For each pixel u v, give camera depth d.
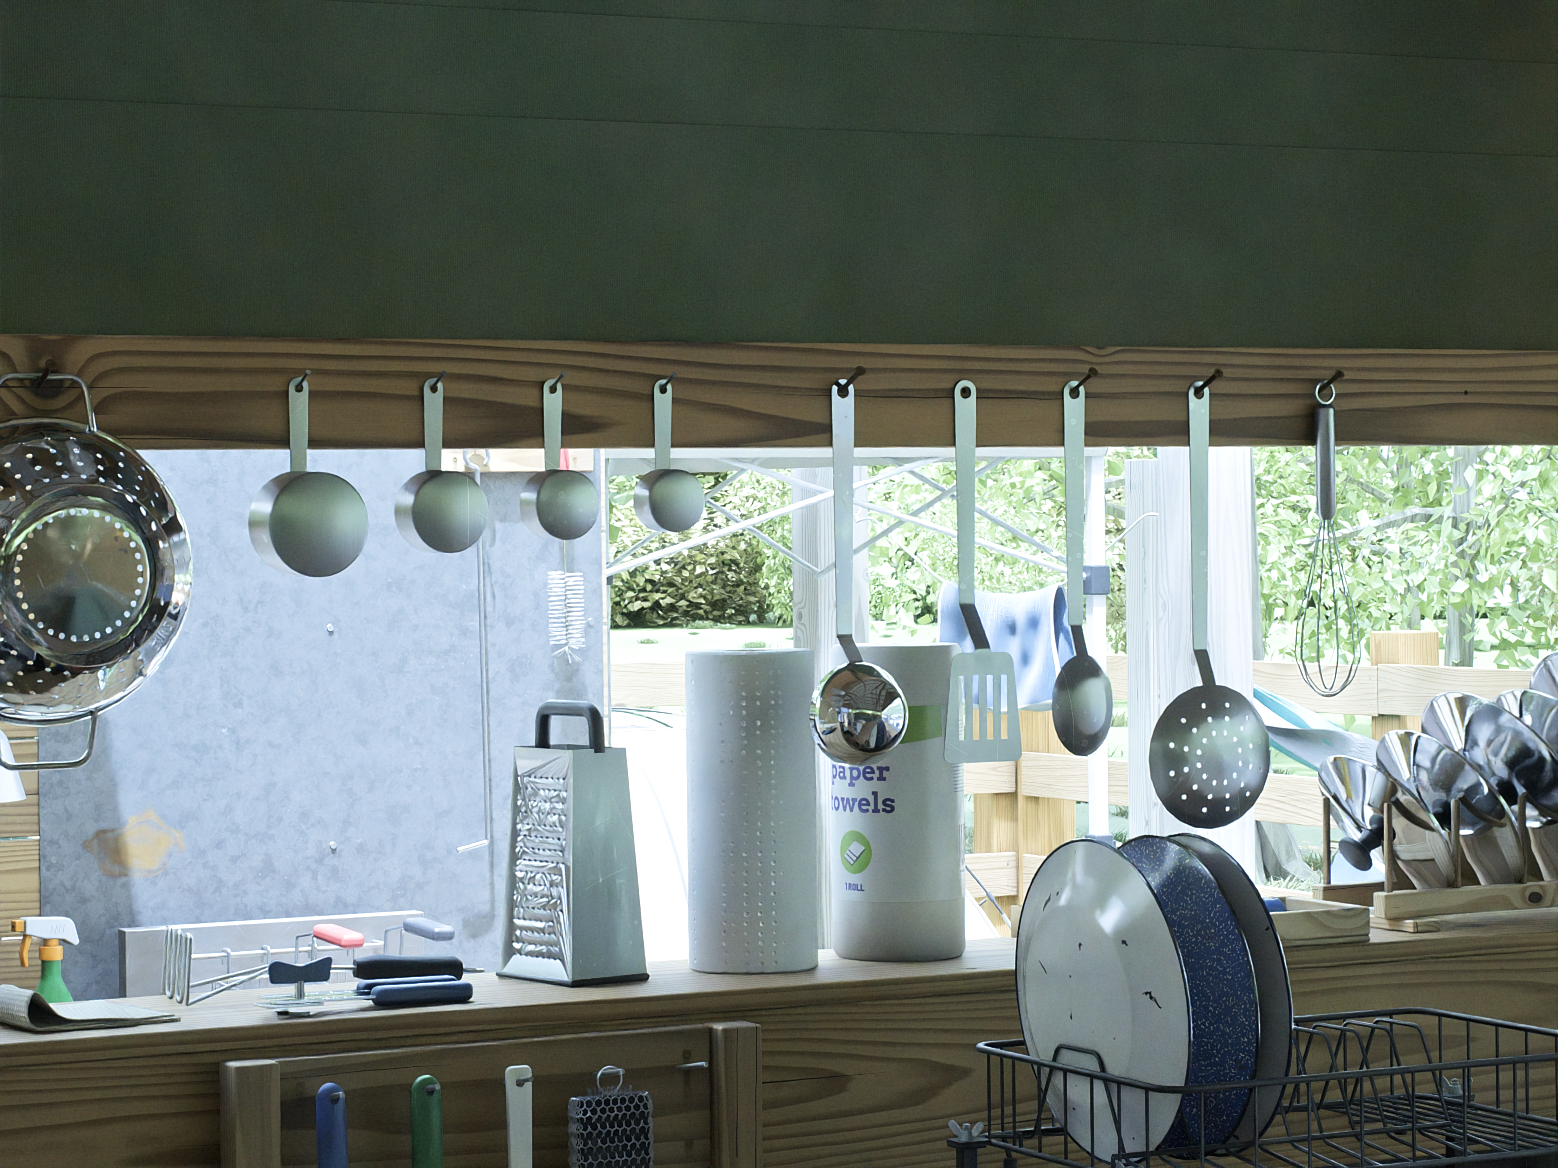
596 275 3.487
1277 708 11.164
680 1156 3.256
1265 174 3.811
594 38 3.486
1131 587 11.740
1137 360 3.481
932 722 3.488
